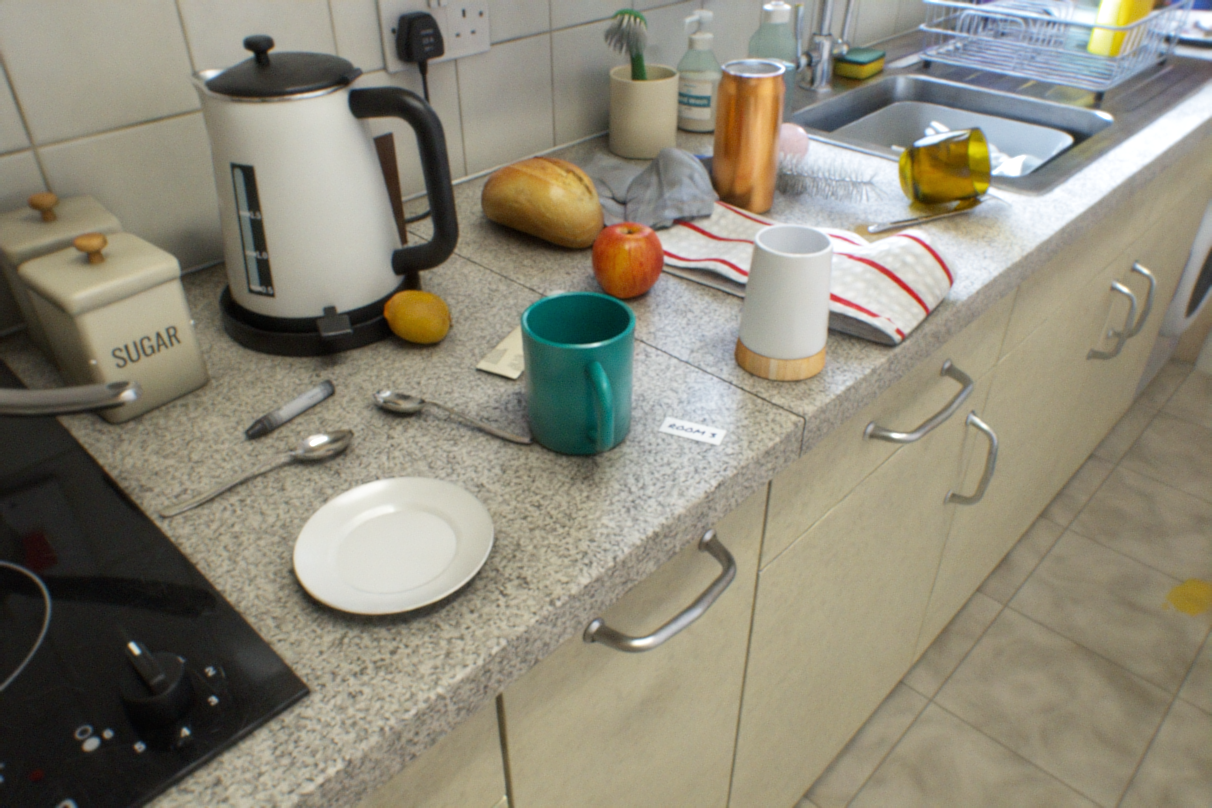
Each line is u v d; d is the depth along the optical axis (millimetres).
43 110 768
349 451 670
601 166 1145
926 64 1571
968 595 1556
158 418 705
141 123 829
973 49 1597
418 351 788
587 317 682
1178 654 1656
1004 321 1073
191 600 539
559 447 660
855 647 1160
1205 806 1410
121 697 458
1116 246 1338
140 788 438
